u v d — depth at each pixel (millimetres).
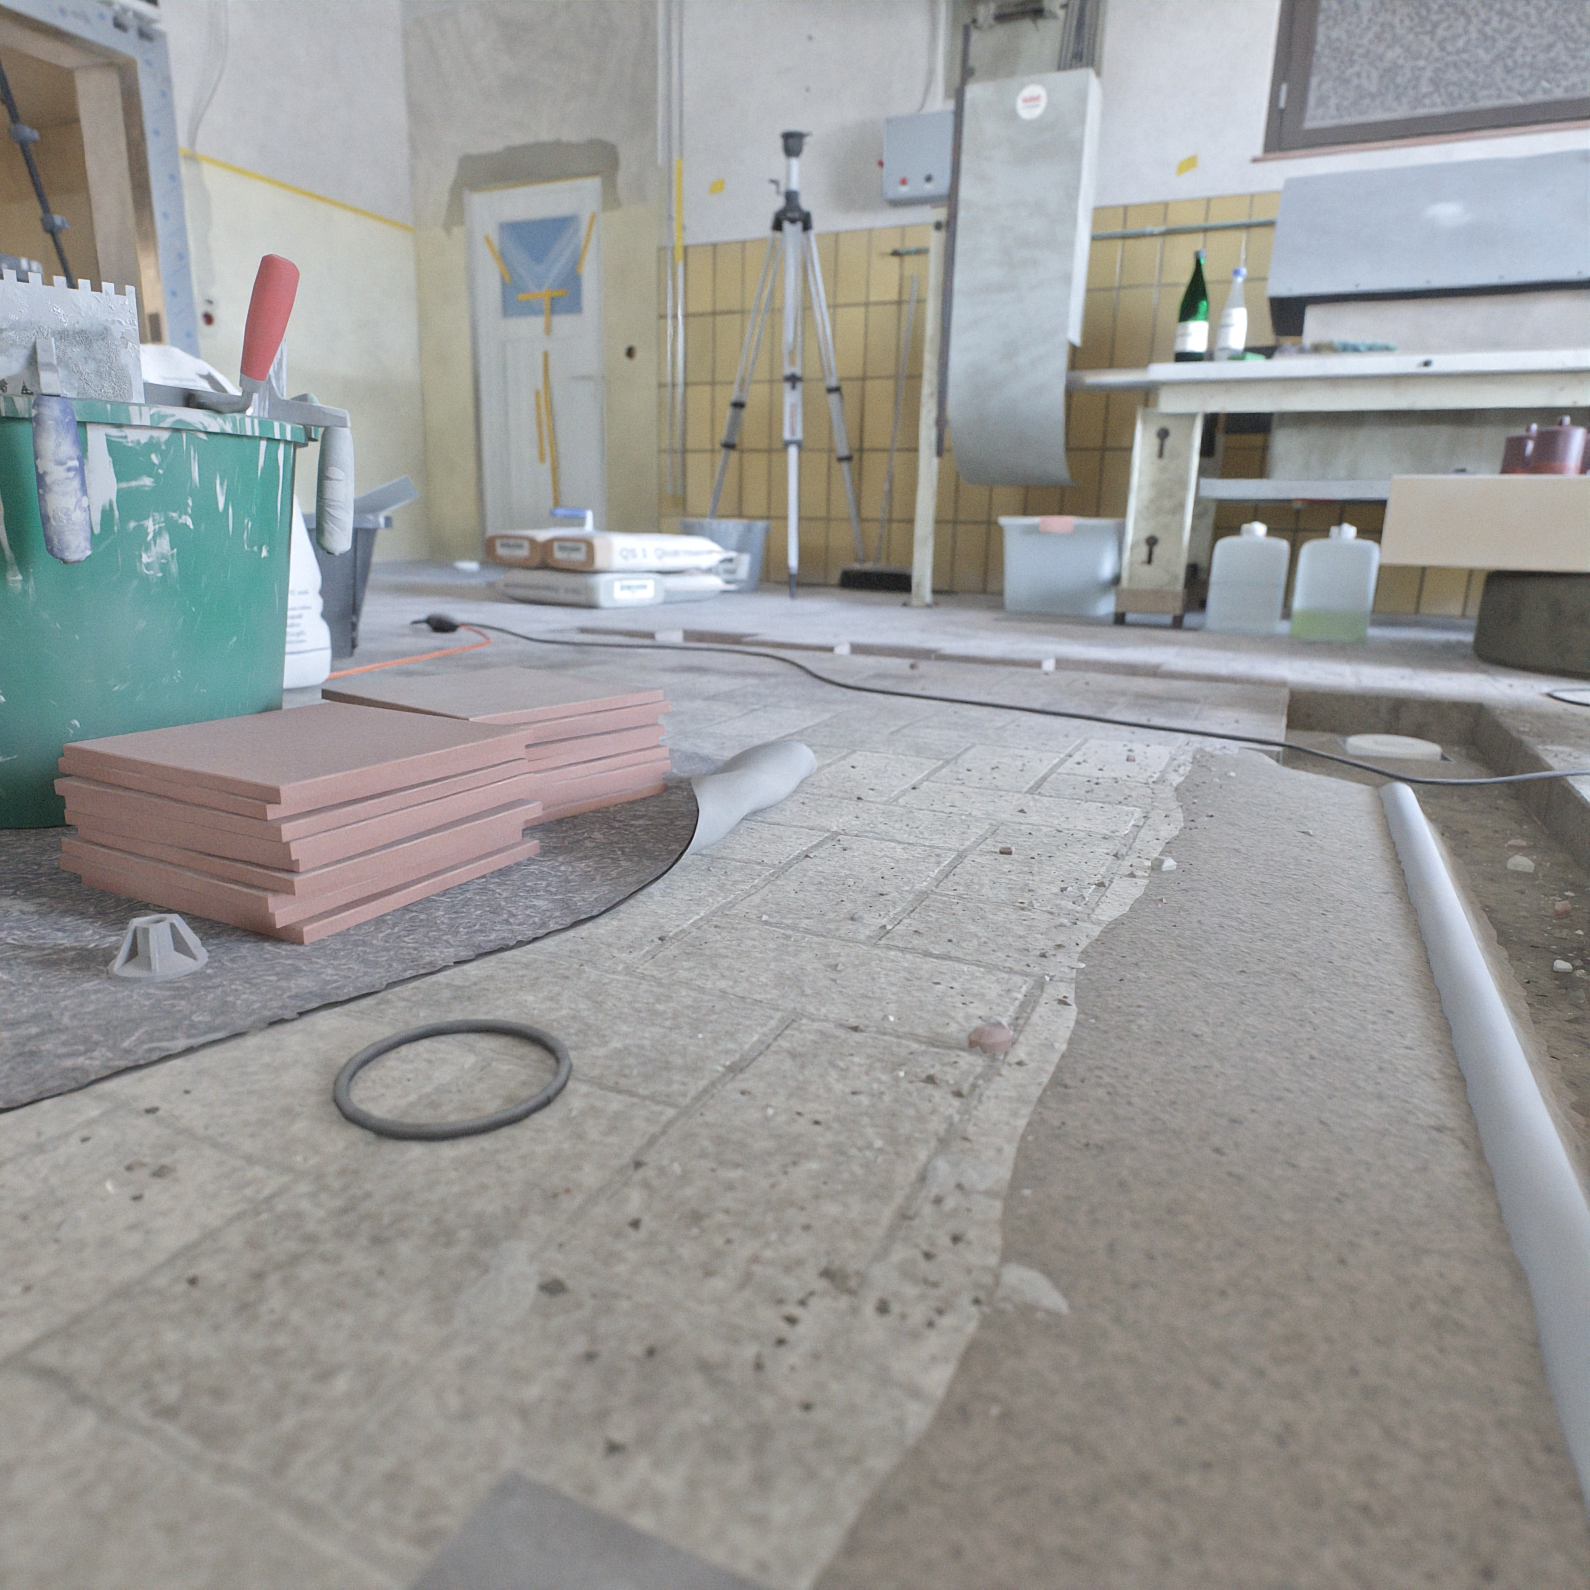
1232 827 1070
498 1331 385
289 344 5529
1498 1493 345
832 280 4646
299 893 705
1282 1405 367
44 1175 469
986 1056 594
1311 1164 511
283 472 1060
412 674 1942
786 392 4042
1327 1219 470
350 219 5771
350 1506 316
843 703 1744
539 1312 395
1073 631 3057
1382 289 2975
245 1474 326
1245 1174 496
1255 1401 369
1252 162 3918
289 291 891
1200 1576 306
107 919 753
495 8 5660
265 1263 417
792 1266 421
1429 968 768
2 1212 444
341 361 5834
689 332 4973
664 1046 597
